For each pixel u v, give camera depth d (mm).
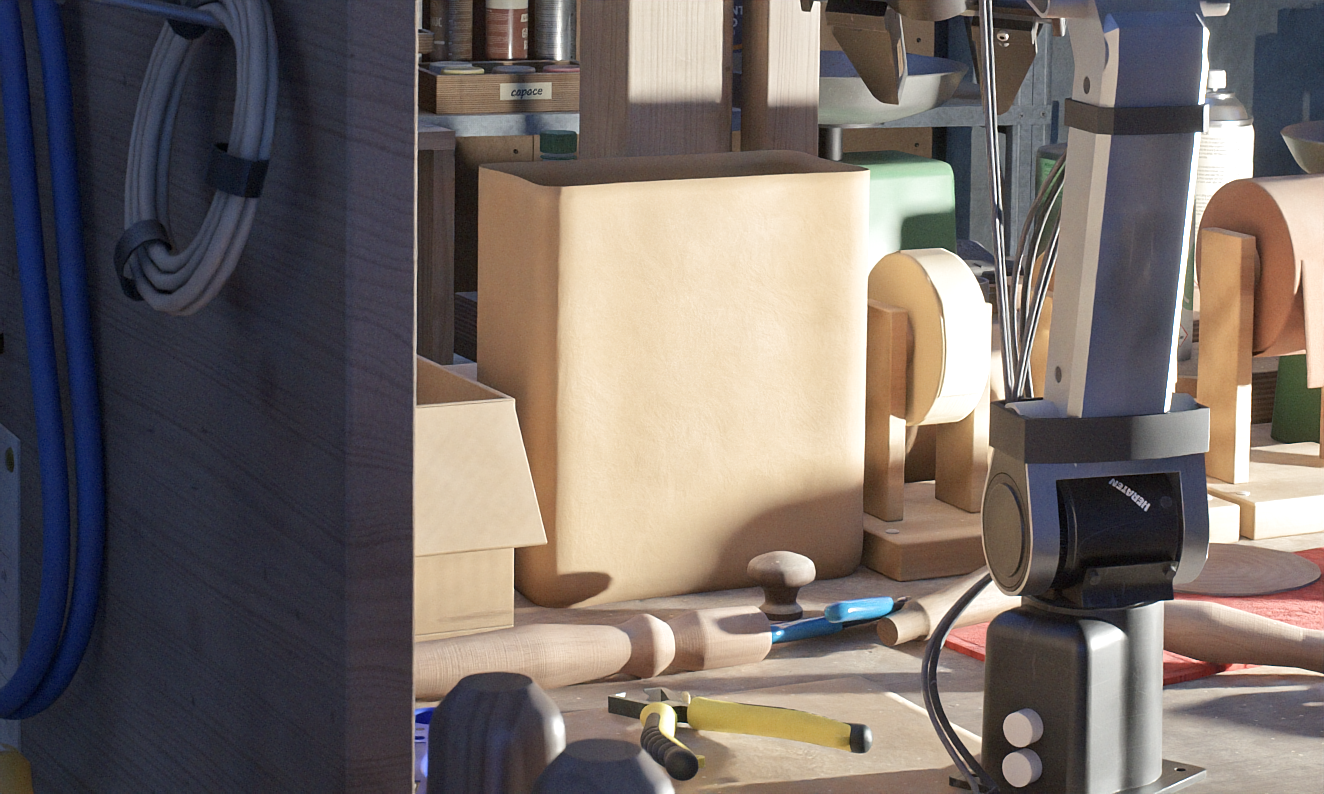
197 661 1018
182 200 1019
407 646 912
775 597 1917
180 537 1030
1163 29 1547
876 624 1911
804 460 1996
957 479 2093
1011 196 5085
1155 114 1550
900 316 2046
